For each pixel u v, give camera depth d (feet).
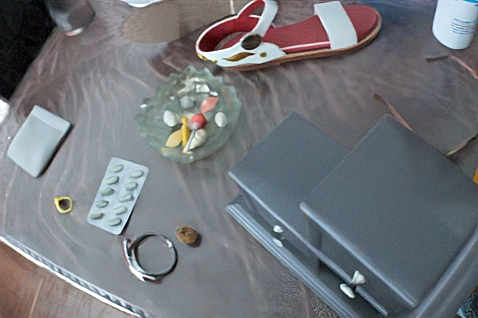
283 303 1.346
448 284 0.594
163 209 1.595
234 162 1.626
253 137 1.659
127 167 1.709
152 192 1.639
